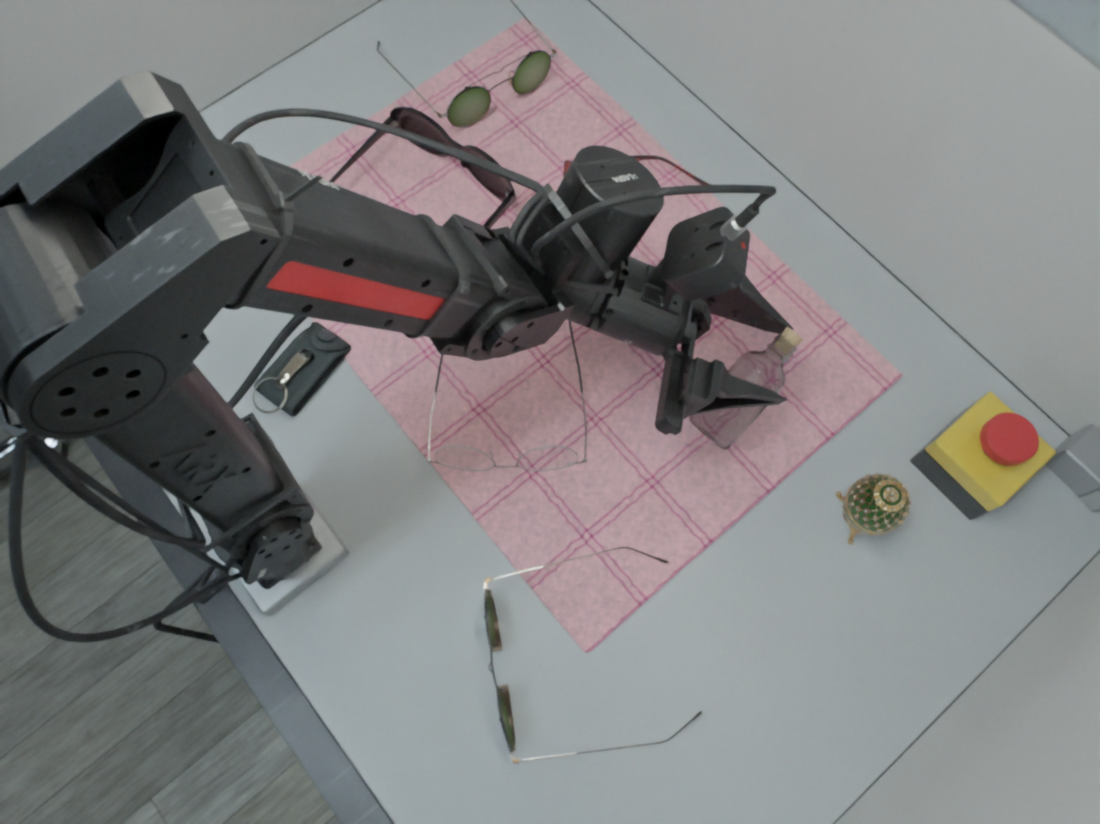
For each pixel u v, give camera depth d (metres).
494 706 0.633
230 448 0.436
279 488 0.518
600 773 0.616
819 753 0.620
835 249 0.766
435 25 0.859
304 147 0.808
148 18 0.714
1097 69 0.488
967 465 0.639
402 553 0.673
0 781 1.304
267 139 0.812
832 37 0.637
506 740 0.583
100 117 0.301
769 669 0.641
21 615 1.392
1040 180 0.568
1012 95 0.544
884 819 0.543
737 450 0.697
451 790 0.613
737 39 0.725
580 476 0.690
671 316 0.559
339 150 0.802
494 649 0.615
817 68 0.670
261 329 0.742
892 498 0.608
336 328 0.737
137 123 0.298
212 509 0.482
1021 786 0.443
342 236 0.353
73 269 0.299
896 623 0.652
